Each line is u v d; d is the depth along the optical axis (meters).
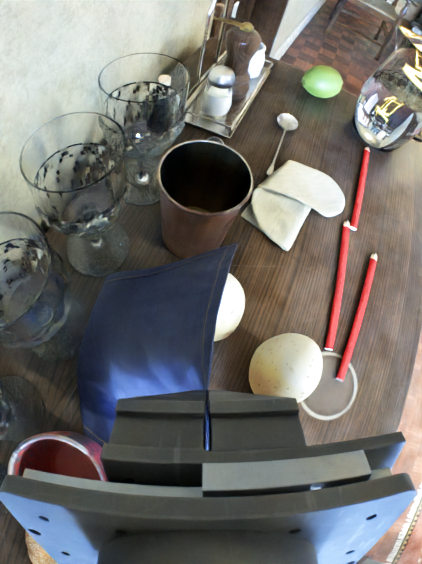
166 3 0.376
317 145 0.480
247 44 0.377
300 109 0.505
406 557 0.950
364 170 0.470
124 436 0.087
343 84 1.805
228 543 0.060
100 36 0.301
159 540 0.062
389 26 2.482
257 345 0.369
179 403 0.097
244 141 0.460
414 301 0.417
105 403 0.318
